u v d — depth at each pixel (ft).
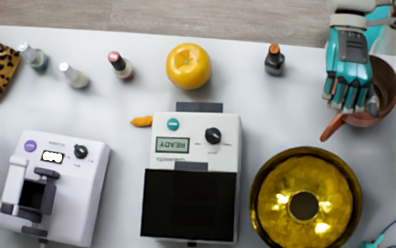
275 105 2.863
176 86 2.944
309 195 2.633
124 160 2.886
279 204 2.730
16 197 2.336
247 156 2.820
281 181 2.726
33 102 3.016
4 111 3.024
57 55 3.062
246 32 5.771
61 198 2.688
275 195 2.726
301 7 5.768
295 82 2.878
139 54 3.008
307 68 2.888
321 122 2.817
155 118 2.698
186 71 2.783
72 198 2.682
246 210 2.761
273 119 2.848
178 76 2.789
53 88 3.021
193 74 2.779
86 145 2.778
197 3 5.905
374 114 2.156
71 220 2.658
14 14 6.133
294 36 5.705
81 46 3.058
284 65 2.887
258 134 2.839
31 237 2.848
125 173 2.870
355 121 2.590
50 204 2.580
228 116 2.660
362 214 2.691
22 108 3.016
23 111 3.011
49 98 3.010
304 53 2.908
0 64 2.954
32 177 2.728
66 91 3.008
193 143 2.650
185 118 2.681
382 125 2.778
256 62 2.925
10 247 2.848
